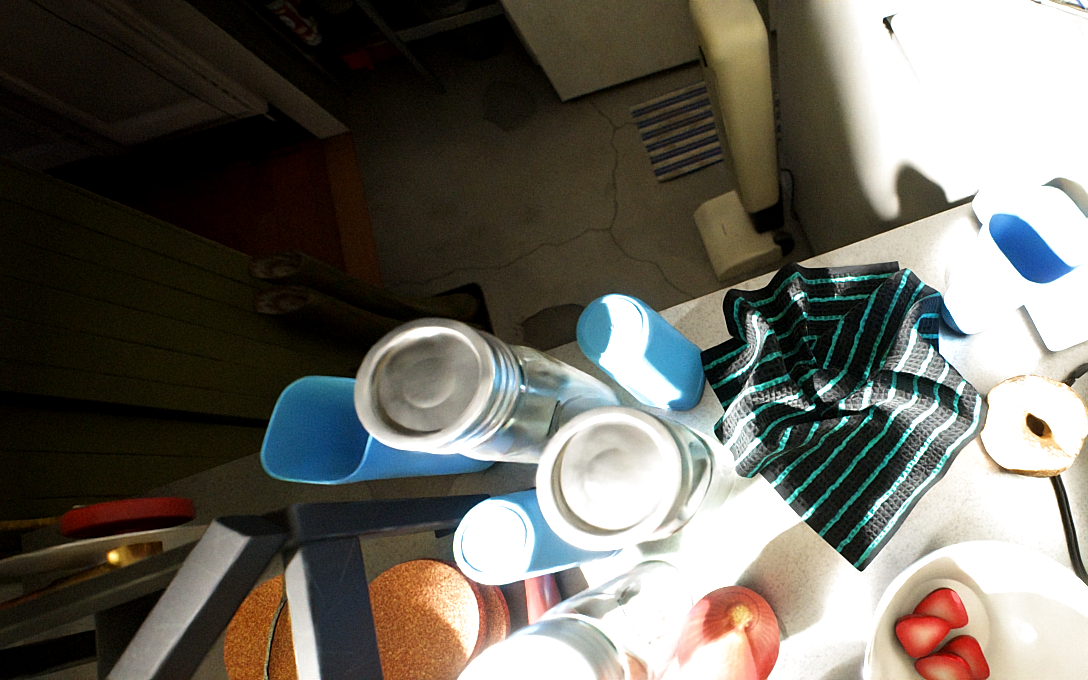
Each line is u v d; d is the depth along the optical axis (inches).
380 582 9.88
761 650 8.24
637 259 51.71
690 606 9.97
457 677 9.75
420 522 8.94
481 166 54.43
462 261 51.76
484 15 50.79
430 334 6.81
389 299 43.75
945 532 11.06
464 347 6.76
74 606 6.64
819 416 11.22
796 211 50.61
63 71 40.78
